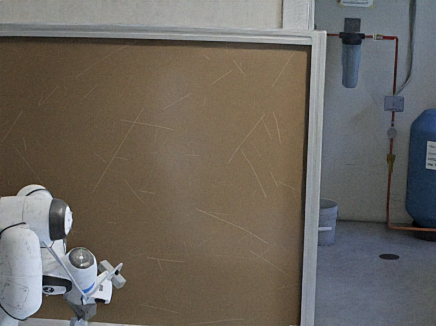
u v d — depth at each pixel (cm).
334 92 771.5
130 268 402.6
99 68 381.7
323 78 372.7
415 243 754.6
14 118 389.5
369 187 790.4
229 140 385.7
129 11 440.5
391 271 700.3
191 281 402.1
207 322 406.3
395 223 795.6
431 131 734.3
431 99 769.3
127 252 400.9
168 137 387.1
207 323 406.4
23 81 385.2
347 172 788.0
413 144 746.8
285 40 369.9
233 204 392.4
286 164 386.6
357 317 626.8
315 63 371.4
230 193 391.3
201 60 378.2
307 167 382.3
